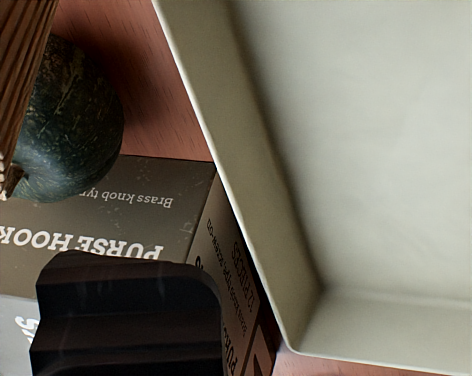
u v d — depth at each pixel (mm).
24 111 257
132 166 410
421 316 421
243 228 368
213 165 399
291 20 320
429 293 419
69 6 355
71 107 342
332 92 340
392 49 316
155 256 378
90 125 348
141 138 404
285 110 356
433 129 339
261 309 479
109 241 389
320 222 403
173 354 146
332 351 426
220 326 150
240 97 348
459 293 412
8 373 449
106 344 149
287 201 398
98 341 150
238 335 447
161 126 393
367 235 400
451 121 333
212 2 319
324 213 398
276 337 502
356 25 313
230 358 438
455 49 307
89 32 362
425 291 419
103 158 360
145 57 363
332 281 436
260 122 364
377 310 429
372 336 423
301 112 354
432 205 372
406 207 378
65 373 147
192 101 319
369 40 316
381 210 384
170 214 389
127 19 350
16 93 242
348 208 390
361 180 373
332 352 425
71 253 215
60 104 341
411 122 340
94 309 158
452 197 364
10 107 238
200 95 319
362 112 344
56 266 169
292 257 416
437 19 300
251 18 325
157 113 388
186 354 146
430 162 353
